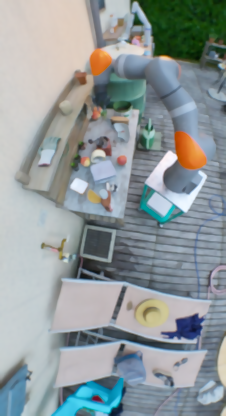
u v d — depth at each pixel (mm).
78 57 864
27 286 784
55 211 1102
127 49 854
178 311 1177
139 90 1170
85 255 1694
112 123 1209
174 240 1698
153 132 1829
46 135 750
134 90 1140
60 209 1181
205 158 570
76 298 1033
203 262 1572
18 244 708
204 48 2316
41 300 945
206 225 1695
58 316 920
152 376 968
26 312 750
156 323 1162
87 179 1086
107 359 1063
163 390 1084
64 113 766
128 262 1693
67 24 584
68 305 984
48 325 1035
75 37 721
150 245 1715
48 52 561
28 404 516
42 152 674
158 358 1038
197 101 2335
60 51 647
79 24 692
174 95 465
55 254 1164
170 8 1785
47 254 1033
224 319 1302
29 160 672
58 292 1249
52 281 1127
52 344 1087
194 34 2210
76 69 855
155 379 948
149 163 2021
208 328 1303
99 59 538
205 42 2314
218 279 1481
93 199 1004
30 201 786
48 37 506
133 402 1059
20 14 307
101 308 1187
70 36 666
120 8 1389
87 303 1096
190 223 1729
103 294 1205
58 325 909
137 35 1956
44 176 667
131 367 947
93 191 1053
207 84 2511
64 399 1122
